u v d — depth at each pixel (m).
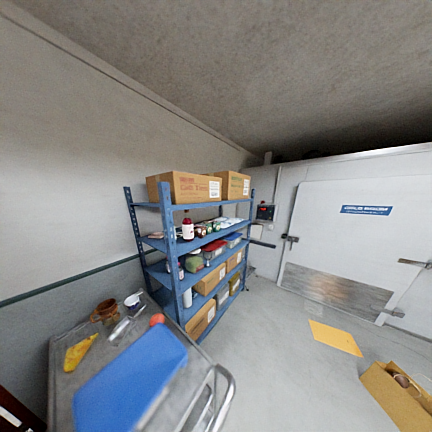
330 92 0.850
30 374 0.665
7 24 0.443
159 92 0.834
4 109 0.470
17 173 0.517
